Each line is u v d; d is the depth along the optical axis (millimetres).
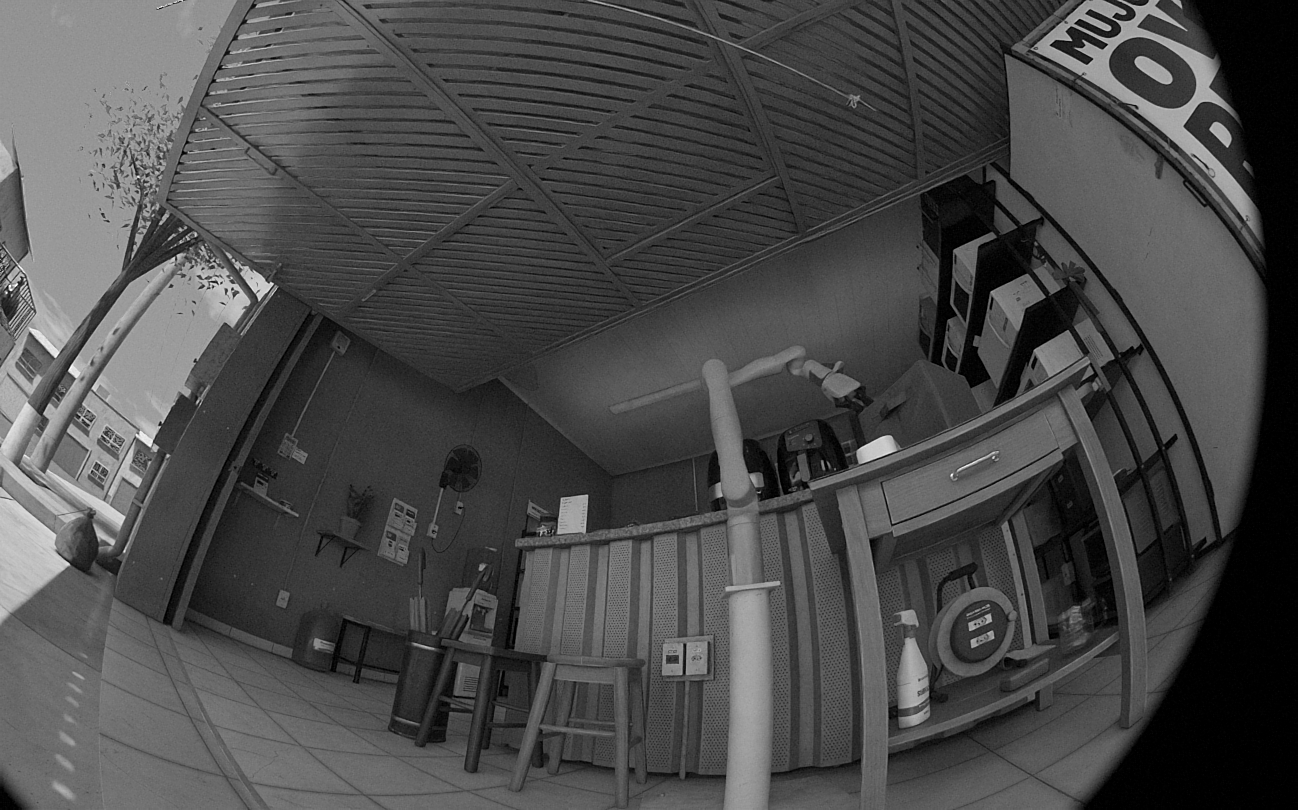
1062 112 700
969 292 1649
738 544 945
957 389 787
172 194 1745
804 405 4912
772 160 1681
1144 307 469
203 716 491
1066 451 398
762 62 1357
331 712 1061
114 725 212
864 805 240
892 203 1741
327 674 1877
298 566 2312
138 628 802
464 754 987
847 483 667
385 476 3254
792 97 1438
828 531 875
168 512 1380
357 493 2769
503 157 1737
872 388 4552
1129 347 598
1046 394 433
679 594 1312
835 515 791
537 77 1460
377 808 425
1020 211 1327
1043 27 629
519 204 1953
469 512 3878
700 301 3909
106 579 1105
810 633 970
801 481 1352
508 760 996
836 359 4252
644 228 2057
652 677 1134
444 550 3363
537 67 1427
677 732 950
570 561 1657
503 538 4115
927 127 1404
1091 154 613
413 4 1778
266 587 2049
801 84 1385
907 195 1713
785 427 5297
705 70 1400
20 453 1467
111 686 323
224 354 2223
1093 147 586
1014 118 1060
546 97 1527
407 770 701
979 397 1808
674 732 948
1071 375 389
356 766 620
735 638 783
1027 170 1116
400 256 2216
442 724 1135
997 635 385
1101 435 811
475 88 1492
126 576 1051
